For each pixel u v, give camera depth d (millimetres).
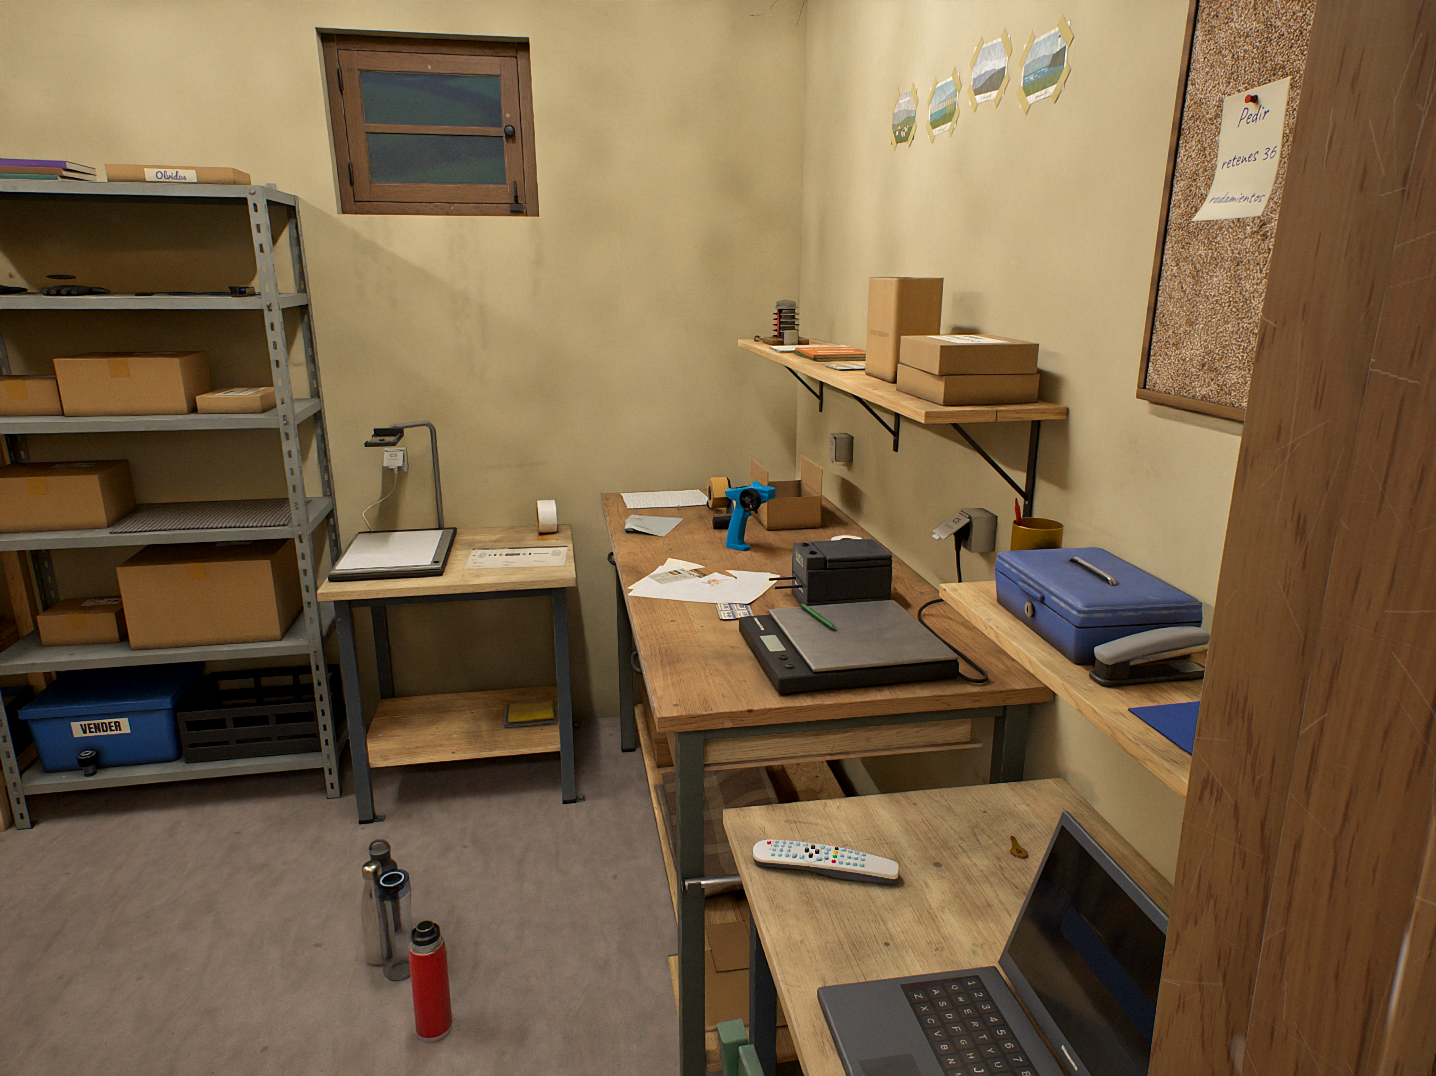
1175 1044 265
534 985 2215
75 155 2745
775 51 2975
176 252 2852
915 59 2143
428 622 3292
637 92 2940
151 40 2700
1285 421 213
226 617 2822
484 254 2994
